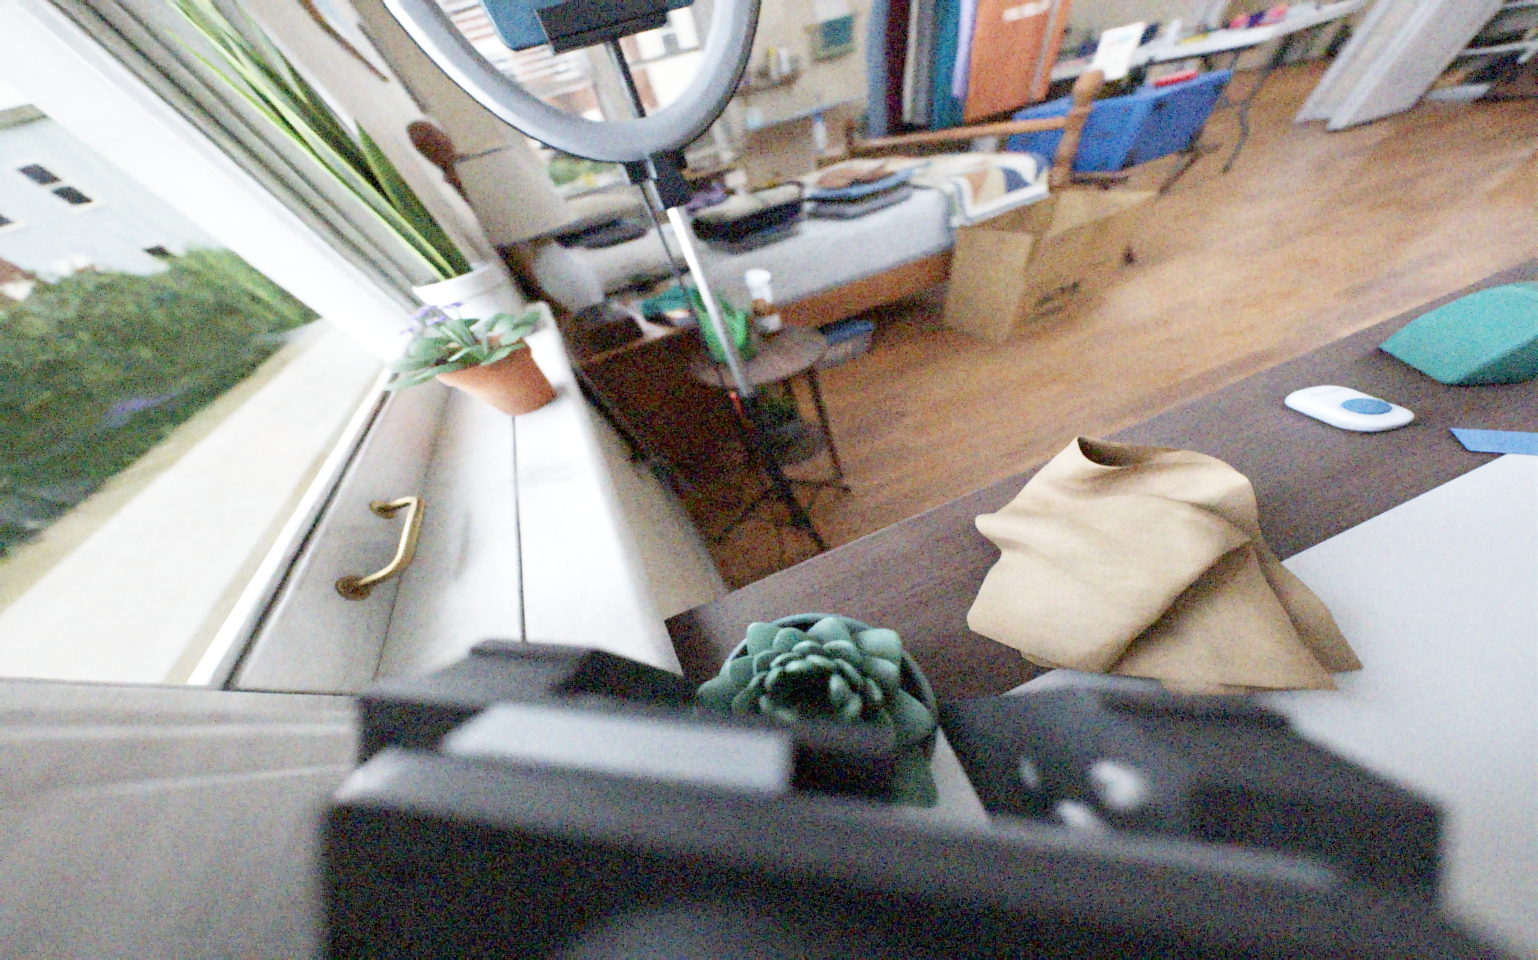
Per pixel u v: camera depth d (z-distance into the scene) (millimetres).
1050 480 237
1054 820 71
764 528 1148
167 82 386
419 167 892
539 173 3213
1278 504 221
